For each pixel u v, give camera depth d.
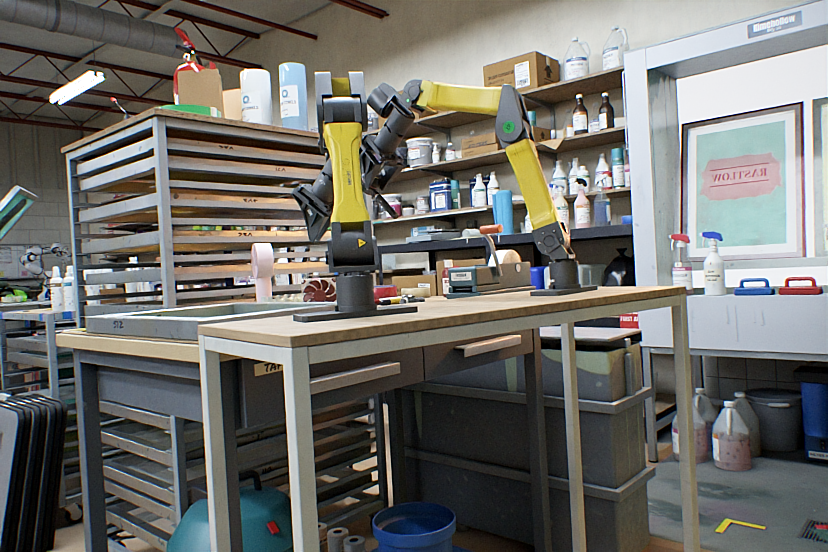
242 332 0.903
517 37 4.485
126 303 2.302
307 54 6.020
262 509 1.503
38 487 2.411
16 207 4.899
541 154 4.179
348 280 1.015
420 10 5.067
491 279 1.795
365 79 5.517
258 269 1.748
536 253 4.435
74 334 1.485
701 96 3.447
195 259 1.895
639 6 3.900
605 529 1.920
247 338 0.890
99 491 1.545
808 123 3.121
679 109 3.527
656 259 2.975
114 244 2.053
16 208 4.916
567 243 1.378
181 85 2.334
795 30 2.558
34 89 7.764
